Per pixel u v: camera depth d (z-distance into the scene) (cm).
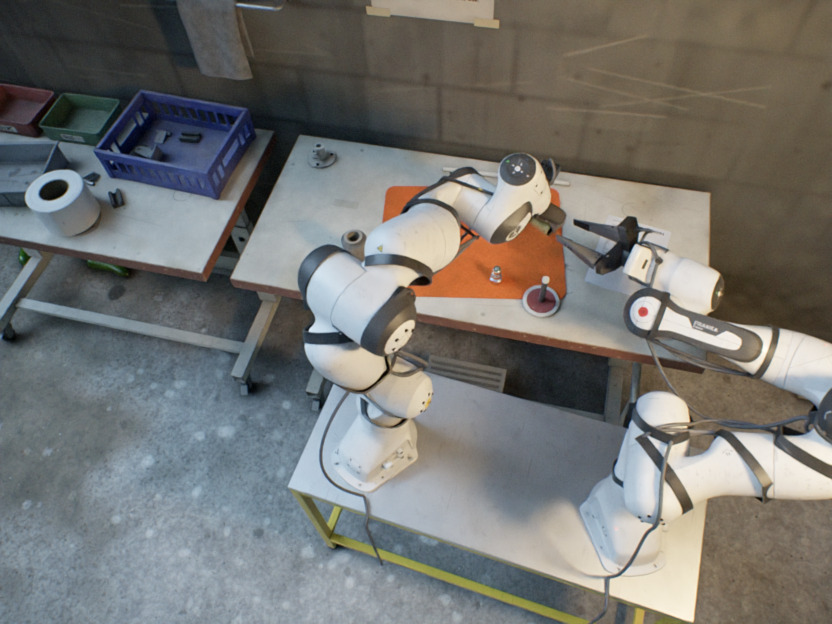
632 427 127.2
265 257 176.9
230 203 187.9
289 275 173.3
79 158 200.8
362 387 122.6
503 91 174.0
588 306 163.8
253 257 177.1
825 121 158.4
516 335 162.5
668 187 183.3
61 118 209.2
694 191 182.1
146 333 246.4
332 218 183.1
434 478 159.2
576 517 152.7
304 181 191.1
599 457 160.0
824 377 116.7
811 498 111.3
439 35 164.7
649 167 183.3
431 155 194.2
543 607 187.2
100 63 201.5
